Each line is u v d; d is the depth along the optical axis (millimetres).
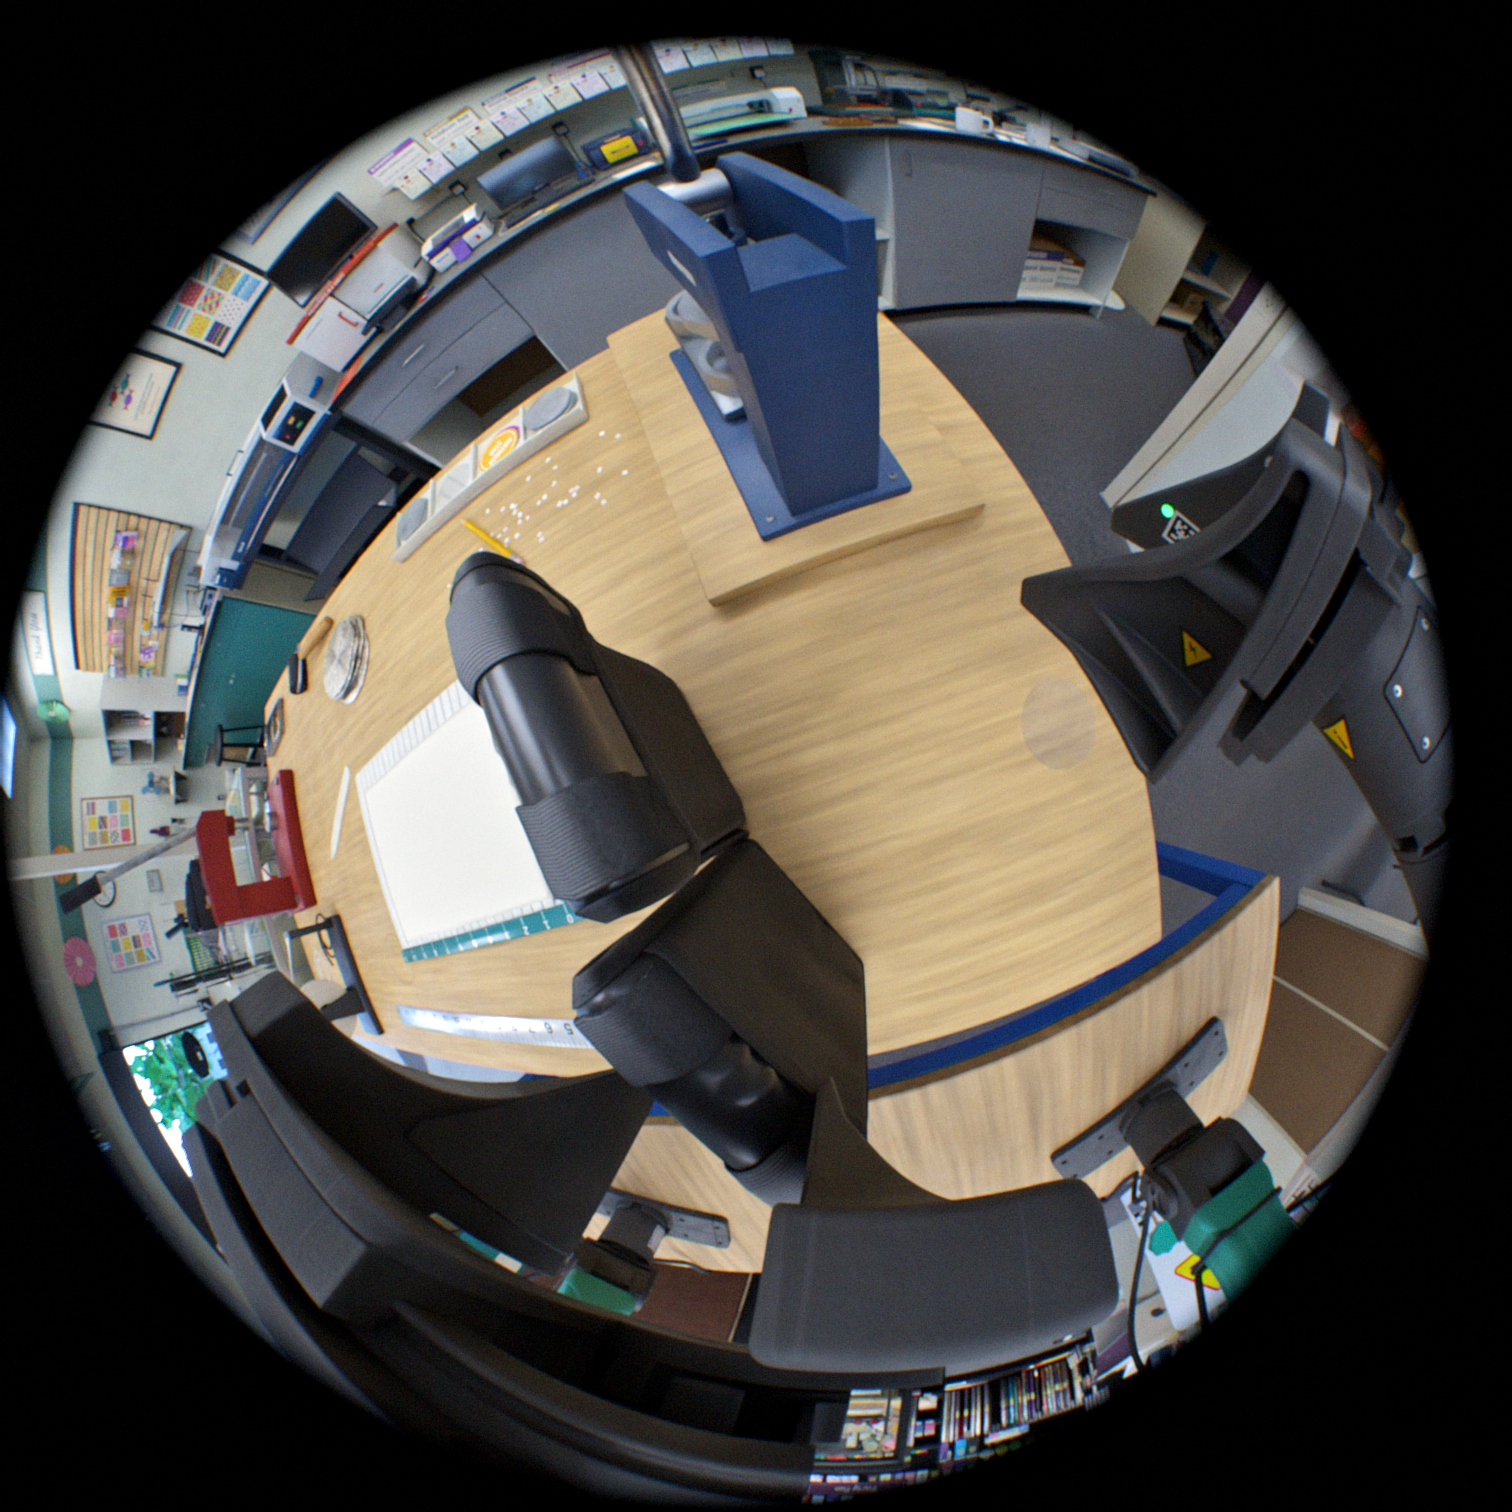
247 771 482
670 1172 293
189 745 1586
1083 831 201
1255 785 682
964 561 216
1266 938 139
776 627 250
